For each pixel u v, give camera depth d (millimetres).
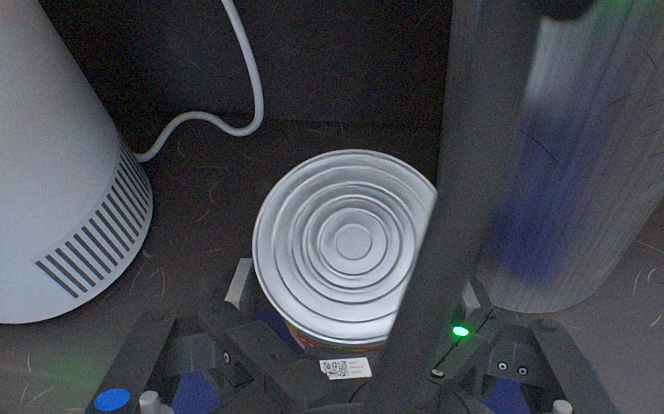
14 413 327
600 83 183
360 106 414
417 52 364
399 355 51
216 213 395
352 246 226
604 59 175
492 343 177
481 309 194
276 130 434
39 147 273
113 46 398
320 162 239
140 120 450
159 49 394
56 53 282
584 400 151
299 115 432
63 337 352
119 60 409
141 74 418
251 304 215
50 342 350
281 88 410
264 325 170
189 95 430
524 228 264
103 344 347
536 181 234
